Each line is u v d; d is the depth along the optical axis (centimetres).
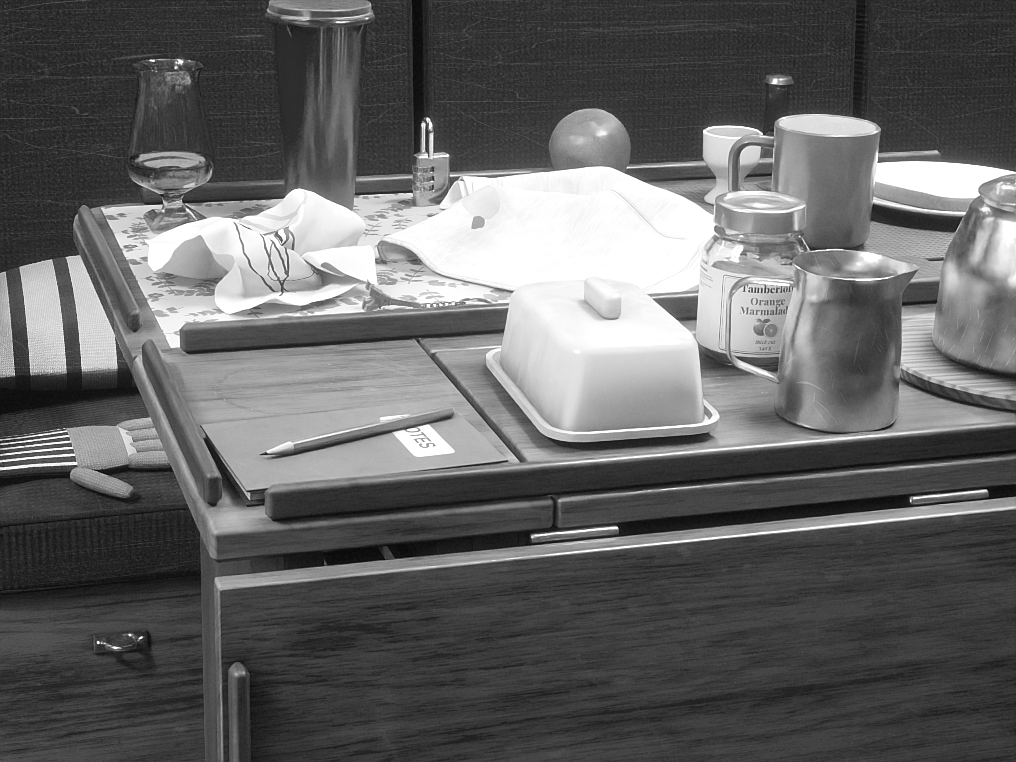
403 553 119.0
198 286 148.8
